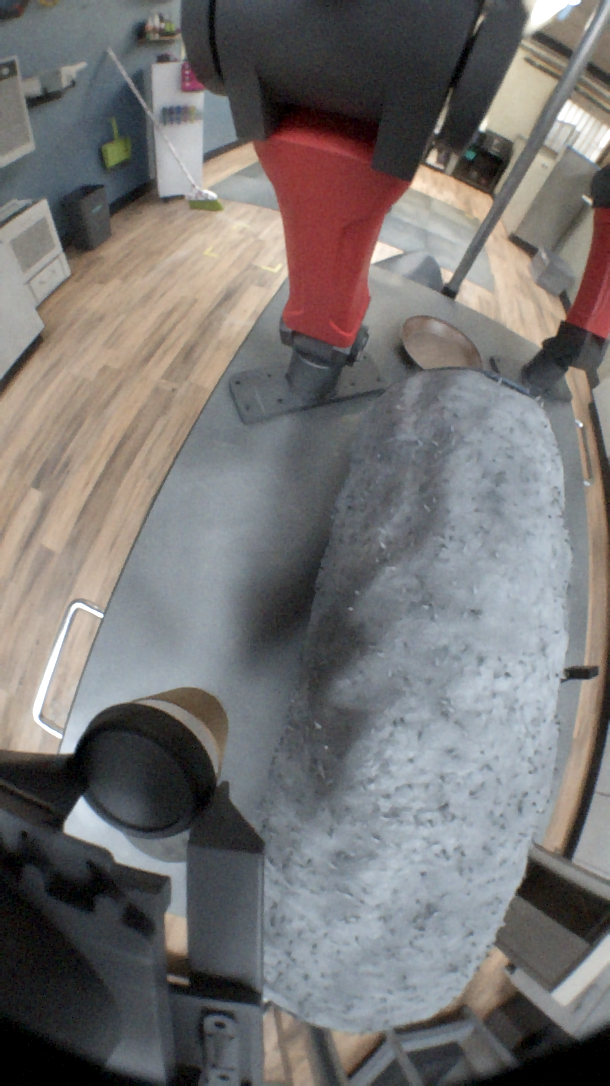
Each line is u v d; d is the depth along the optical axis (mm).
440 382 225
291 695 279
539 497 175
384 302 530
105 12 548
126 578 293
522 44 1618
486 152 3243
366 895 88
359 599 181
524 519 169
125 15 648
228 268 1637
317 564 335
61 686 772
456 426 200
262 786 237
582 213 2117
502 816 101
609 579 1296
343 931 77
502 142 3009
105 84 969
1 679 719
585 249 2084
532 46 1575
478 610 149
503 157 3011
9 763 65
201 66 53
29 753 82
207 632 289
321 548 342
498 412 204
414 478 203
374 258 1939
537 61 1739
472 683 133
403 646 154
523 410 204
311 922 84
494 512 171
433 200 2796
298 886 100
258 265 1688
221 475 354
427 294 571
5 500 953
